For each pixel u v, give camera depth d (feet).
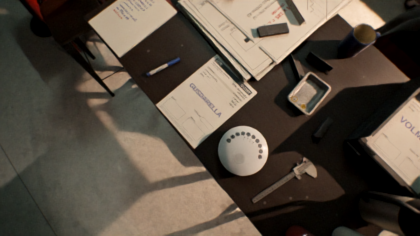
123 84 5.731
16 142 5.465
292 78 2.408
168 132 5.464
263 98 2.367
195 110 2.349
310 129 2.294
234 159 2.080
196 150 2.267
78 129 5.510
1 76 5.832
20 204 5.165
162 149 5.384
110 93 5.492
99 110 5.600
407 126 2.060
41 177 5.285
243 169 2.078
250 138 2.118
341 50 2.405
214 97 2.374
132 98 5.651
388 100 2.276
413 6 5.876
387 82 2.387
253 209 2.146
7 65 5.894
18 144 5.454
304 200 2.156
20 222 5.083
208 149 2.267
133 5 2.593
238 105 2.353
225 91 2.386
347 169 2.209
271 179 2.200
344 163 2.221
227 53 2.411
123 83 5.736
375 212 1.841
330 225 2.107
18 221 5.088
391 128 2.058
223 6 2.514
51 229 5.046
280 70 2.428
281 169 2.218
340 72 2.416
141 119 5.538
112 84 5.735
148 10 2.576
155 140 5.429
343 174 2.200
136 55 2.487
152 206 5.124
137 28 2.530
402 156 2.005
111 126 5.513
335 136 2.276
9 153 5.412
